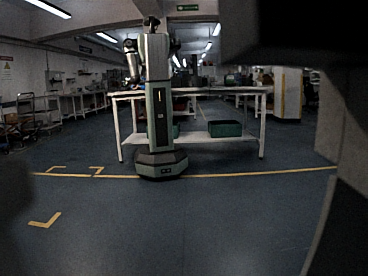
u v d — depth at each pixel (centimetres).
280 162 221.2
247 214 135.8
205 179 194.7
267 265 90.2
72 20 401.2
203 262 97.6
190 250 107.0
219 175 201.1
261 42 18.9
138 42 180.6
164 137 193.2
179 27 738.8
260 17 18.2
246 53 25.1
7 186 11.1
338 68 35.2
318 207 131.1
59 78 575.9
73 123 561.8
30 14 397.9
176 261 99.3
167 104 187.1
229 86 218.3
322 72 41.2
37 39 421.8
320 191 151.7
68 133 429.7
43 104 505.3
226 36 34.3
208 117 538.1
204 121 485.3
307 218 121.5
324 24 17.7
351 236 30.8
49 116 533.7
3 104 359.7
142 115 558.7
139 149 211.2
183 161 203.6
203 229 124.5
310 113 559.5
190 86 225.4
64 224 128.5
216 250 105.5
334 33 17.8
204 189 176.0
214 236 117.2
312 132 342.5
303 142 287.7
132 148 302.4
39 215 136.3
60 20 401.5
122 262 98.5
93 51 780.6
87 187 184.6
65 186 185.7
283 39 18.5
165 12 390.8
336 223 36.2
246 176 194.6
